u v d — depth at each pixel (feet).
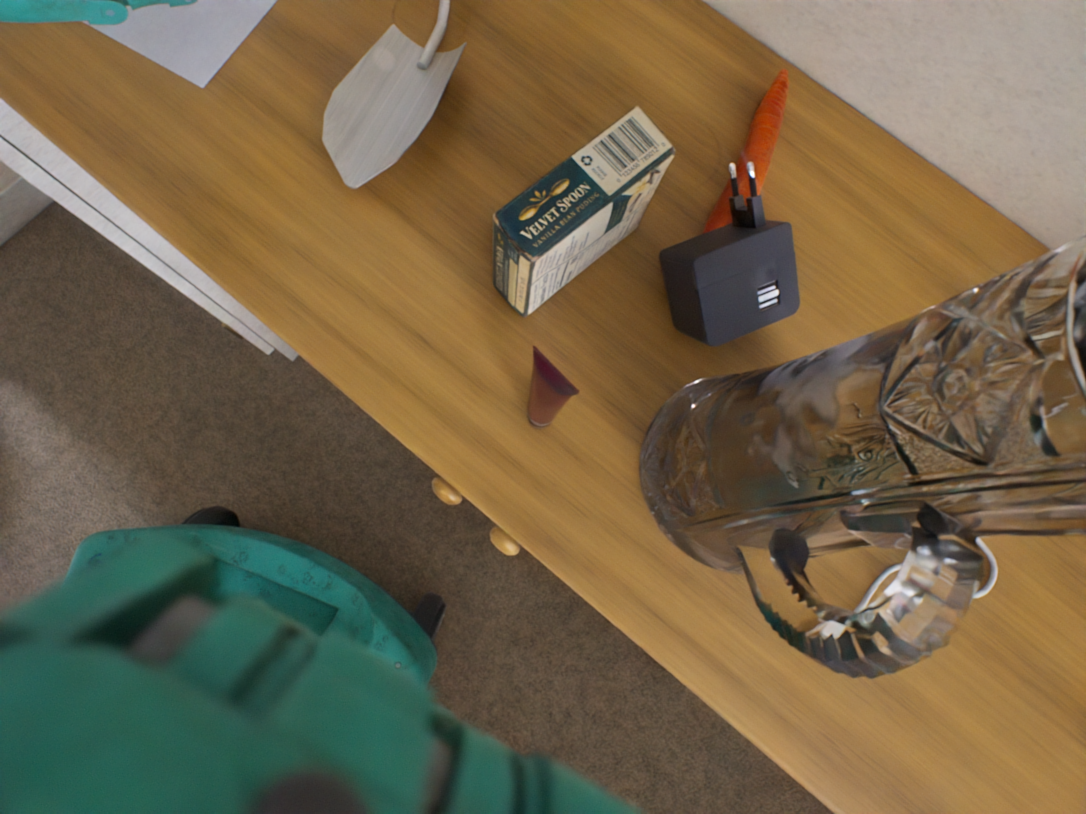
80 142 1.281
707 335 1.127
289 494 4.000
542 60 1.397
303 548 3.091
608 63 1.406
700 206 1.337
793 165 1.375
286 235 1.262
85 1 0.917
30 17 0.902
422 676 2.711
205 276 2.888
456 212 1.298
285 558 2.907
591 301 1.271
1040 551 1.209
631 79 1.400
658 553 1.162
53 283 4.223
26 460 3.947
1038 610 1.182
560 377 0.849
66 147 1.277
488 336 1.240
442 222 1.291
